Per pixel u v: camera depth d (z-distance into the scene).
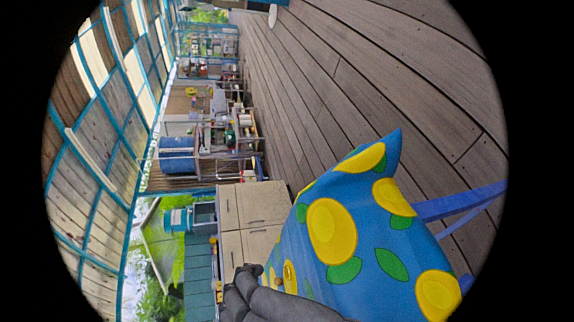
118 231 3.107
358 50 1.174
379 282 0.189
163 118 5.101
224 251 1.745
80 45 2.200
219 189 2.165
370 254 0.209
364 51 1.125
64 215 1.963
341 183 0.266
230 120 3.897
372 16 1.030
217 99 4.970
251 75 4.569
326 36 1.501
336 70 1.413
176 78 6.575
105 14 2.756
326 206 0.247
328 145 1.569
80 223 2.211
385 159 0.270
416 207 0.305
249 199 2.144
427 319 0.165
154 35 5.827
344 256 0.207
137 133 4.282
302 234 0.253
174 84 6.319
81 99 2.476
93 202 2.557
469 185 0.638
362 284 0.188
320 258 0.210
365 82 1.142
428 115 0.787
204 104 5.741
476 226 0.603
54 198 1.807
